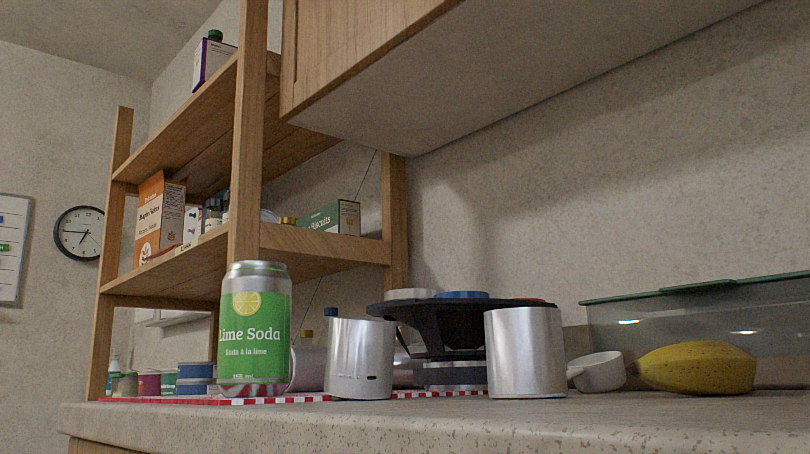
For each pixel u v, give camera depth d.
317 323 1.475
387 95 0.973
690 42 0.833
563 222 0.953
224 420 0.377
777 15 0.749
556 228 0.962
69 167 2.664
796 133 0.713
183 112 1.303
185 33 2.580
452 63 0.880
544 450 0.192
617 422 0.186
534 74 0.918
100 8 2.398
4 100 2.555
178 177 1.704
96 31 2.551
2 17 2.441
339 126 1.086
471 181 1.129
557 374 0.433
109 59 2.769
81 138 2.723
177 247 1.195
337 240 1.109
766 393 0.439
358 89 0.951
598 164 0.919
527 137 1.038
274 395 0.530
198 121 1.349
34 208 2.540
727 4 0.756
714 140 0.787
